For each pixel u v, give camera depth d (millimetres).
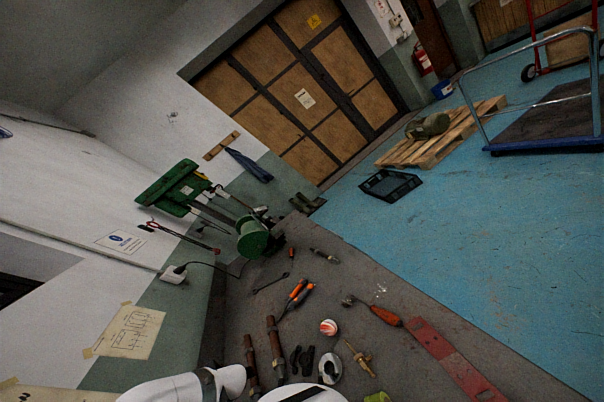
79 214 915
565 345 753
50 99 1885
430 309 394
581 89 1407
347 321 484
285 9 2600
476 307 998
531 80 2107
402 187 2106
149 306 701
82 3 1434
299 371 466
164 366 557
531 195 1236
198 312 814
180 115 2371
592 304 784
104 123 2186
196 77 2560
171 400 234
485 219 1303
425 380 323
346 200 2675
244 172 2851
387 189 2265
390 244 1642
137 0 1684
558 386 246
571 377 696
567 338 762
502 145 1480
